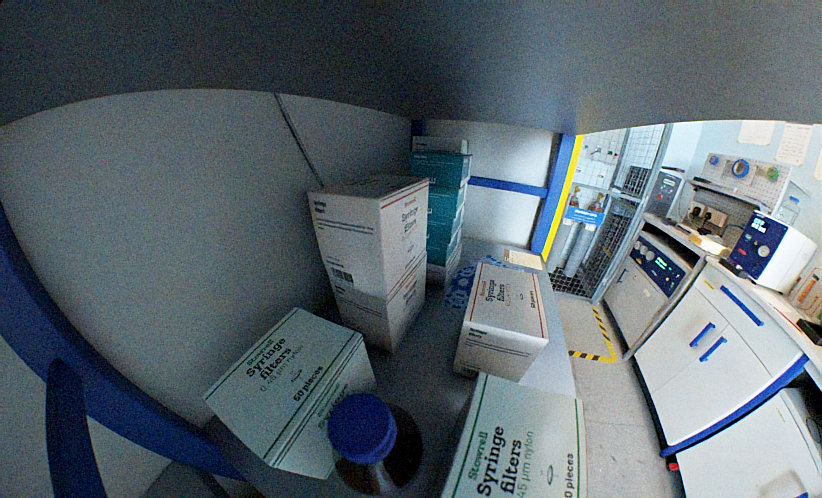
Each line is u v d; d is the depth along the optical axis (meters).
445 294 0.388
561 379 0.237
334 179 0.311
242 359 0.130
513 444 0.100
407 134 0.511
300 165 0.241
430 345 0.287
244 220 0.186
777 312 0.231
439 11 0.064
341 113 0.280
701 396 0.458
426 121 0.514
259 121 0.169
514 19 0.063
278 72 0.117
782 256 0.268
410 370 0.250
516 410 0.119
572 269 1.908
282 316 0.262
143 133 0.074
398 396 0.219
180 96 0.089
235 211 0.174
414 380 0.238
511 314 0.202
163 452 0.074
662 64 0.054
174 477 0.079
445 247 0.359
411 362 0.261
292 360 0.139
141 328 0.093
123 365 0.073
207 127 0.122
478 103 0.256
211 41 0.052
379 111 0.370
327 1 0.051
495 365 0.213
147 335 0.098
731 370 0.365
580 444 0.094
